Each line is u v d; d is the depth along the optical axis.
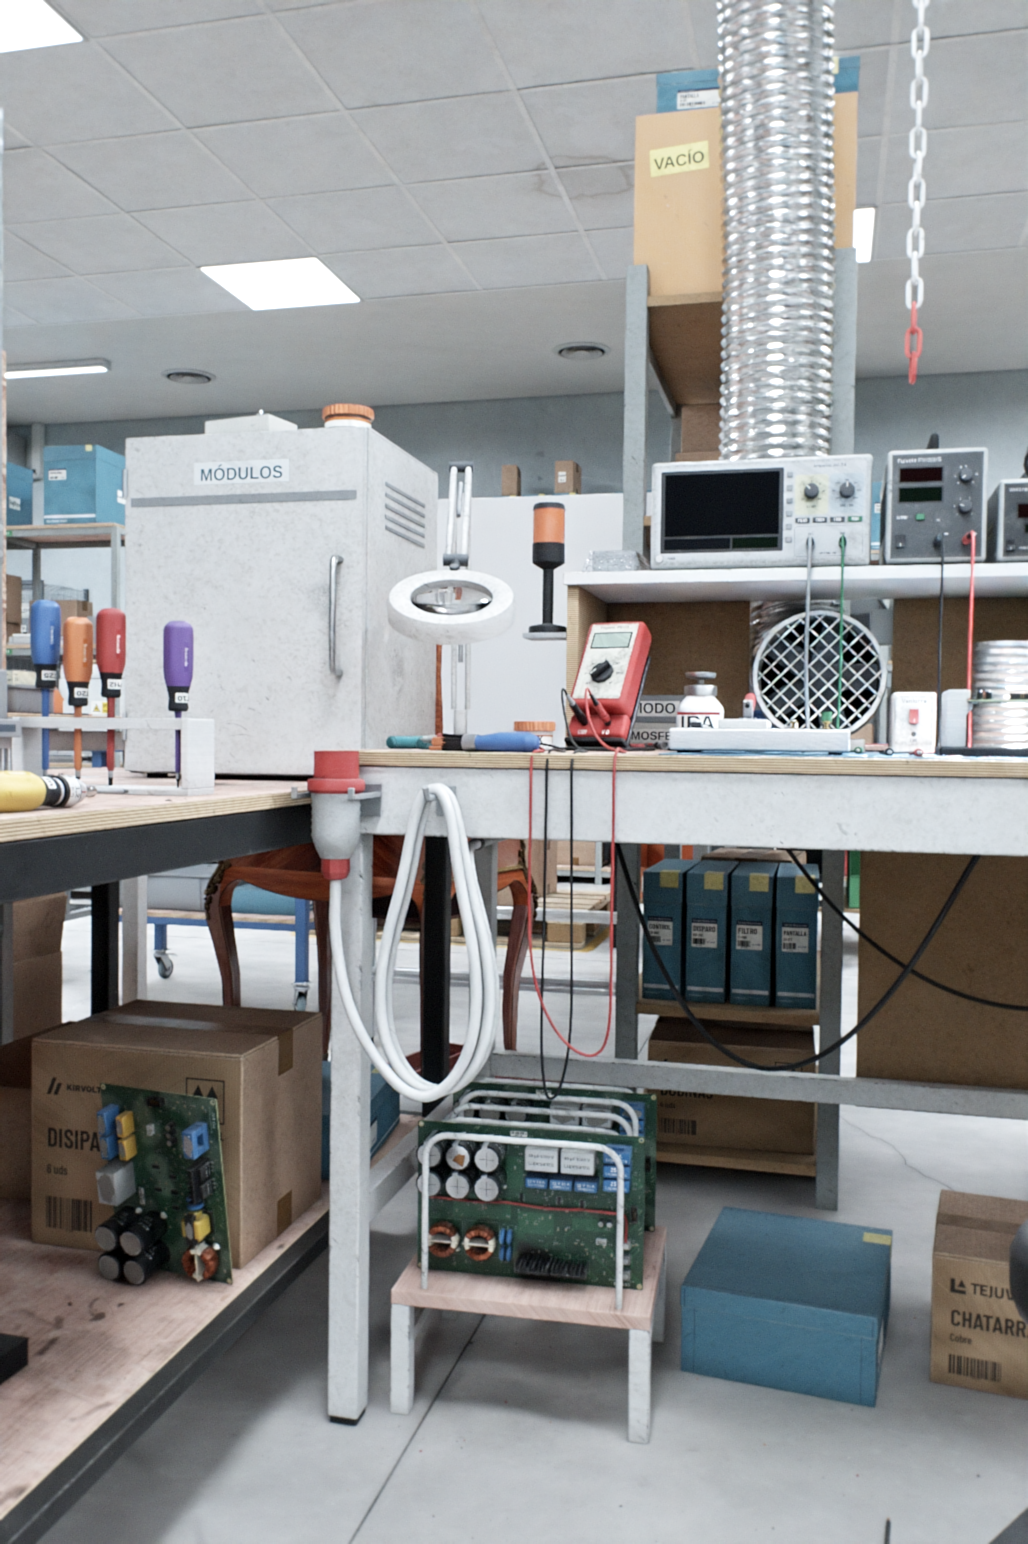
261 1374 1.726
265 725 1.842
